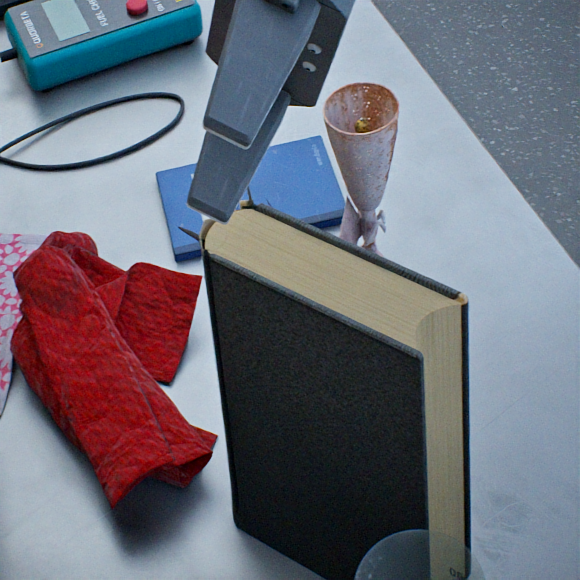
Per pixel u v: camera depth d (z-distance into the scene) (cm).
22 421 108.8
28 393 110.6
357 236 114.0
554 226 241.9
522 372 107.4
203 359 111.2
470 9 282.7
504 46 274.3
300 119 128.6
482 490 100.9
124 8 135.8
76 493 104.0
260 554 99.1
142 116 130.9
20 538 101.9
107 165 127.0
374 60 133.1
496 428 104.3
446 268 115.1
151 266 113.6
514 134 257.8
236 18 64.9
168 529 101.2
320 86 72.5
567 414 104.5
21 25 135.5
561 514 99.0
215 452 105.2
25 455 106.7
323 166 123.2
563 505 99.5
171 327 112.1
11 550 101.3
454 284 113.9
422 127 126.4
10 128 131.5
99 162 127.2
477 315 111.5
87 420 103.7
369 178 108.9
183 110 130.6
